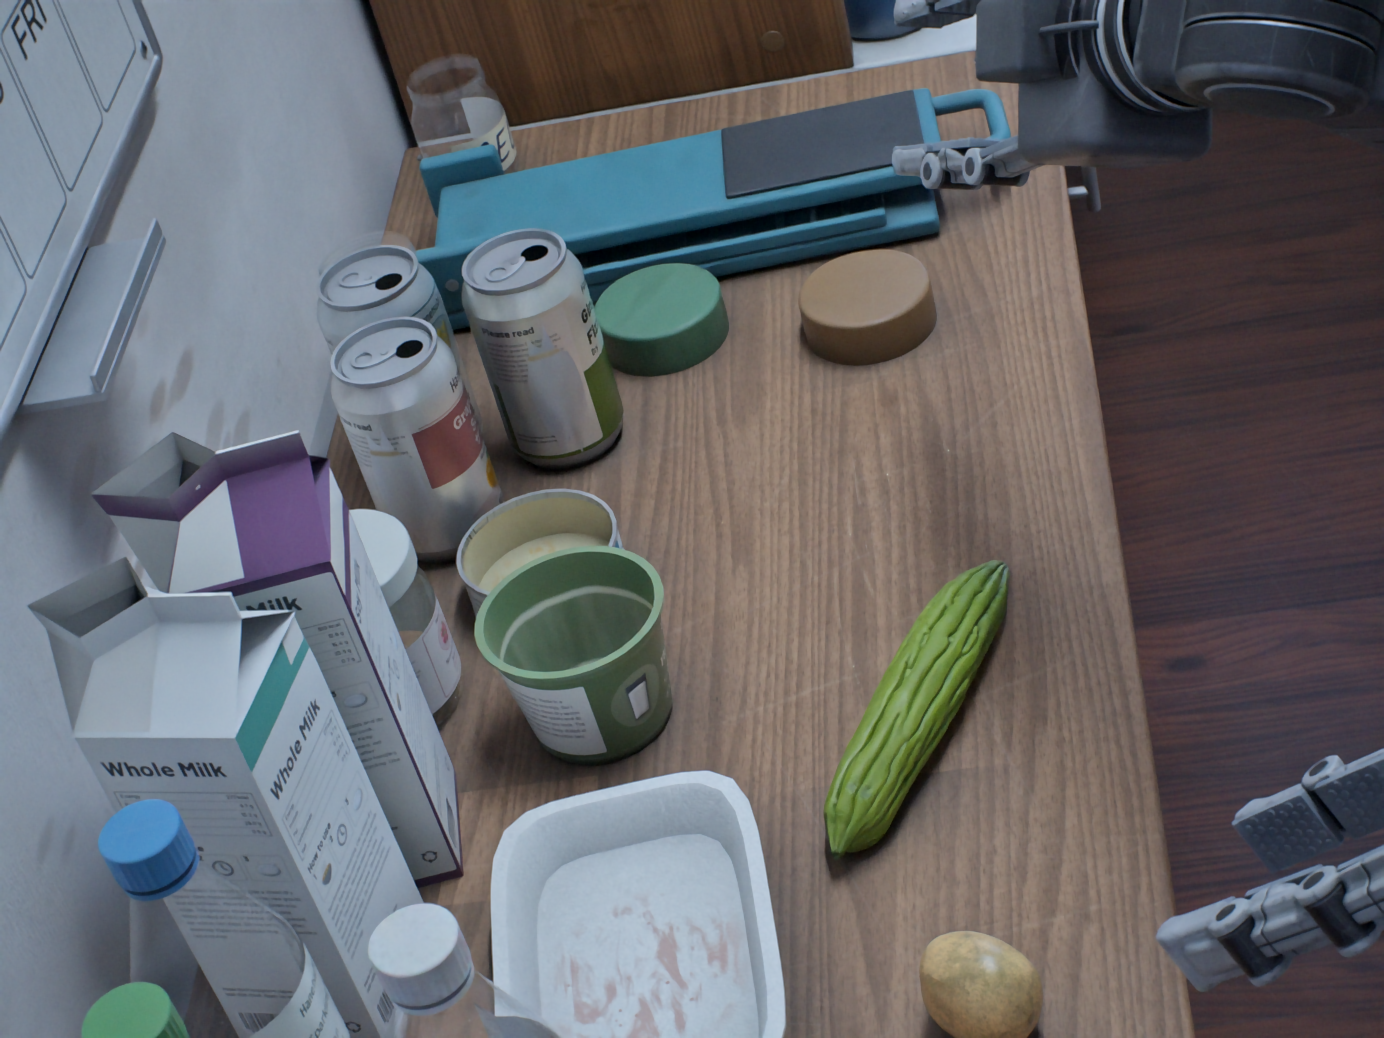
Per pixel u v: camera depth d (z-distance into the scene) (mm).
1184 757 2229
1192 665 2319
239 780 899
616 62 1606
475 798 1111
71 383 983
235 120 1315
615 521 1196
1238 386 2632
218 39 1305
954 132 1473
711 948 1007
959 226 1391
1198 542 2452
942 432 1247
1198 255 2837
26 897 940
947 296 1340
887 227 1380
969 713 1085
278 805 914
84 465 1054
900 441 1248
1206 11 815
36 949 942
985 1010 910
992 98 1412
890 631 1138
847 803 1017
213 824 921
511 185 1452
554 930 1033
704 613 1177
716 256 1387
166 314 1175
